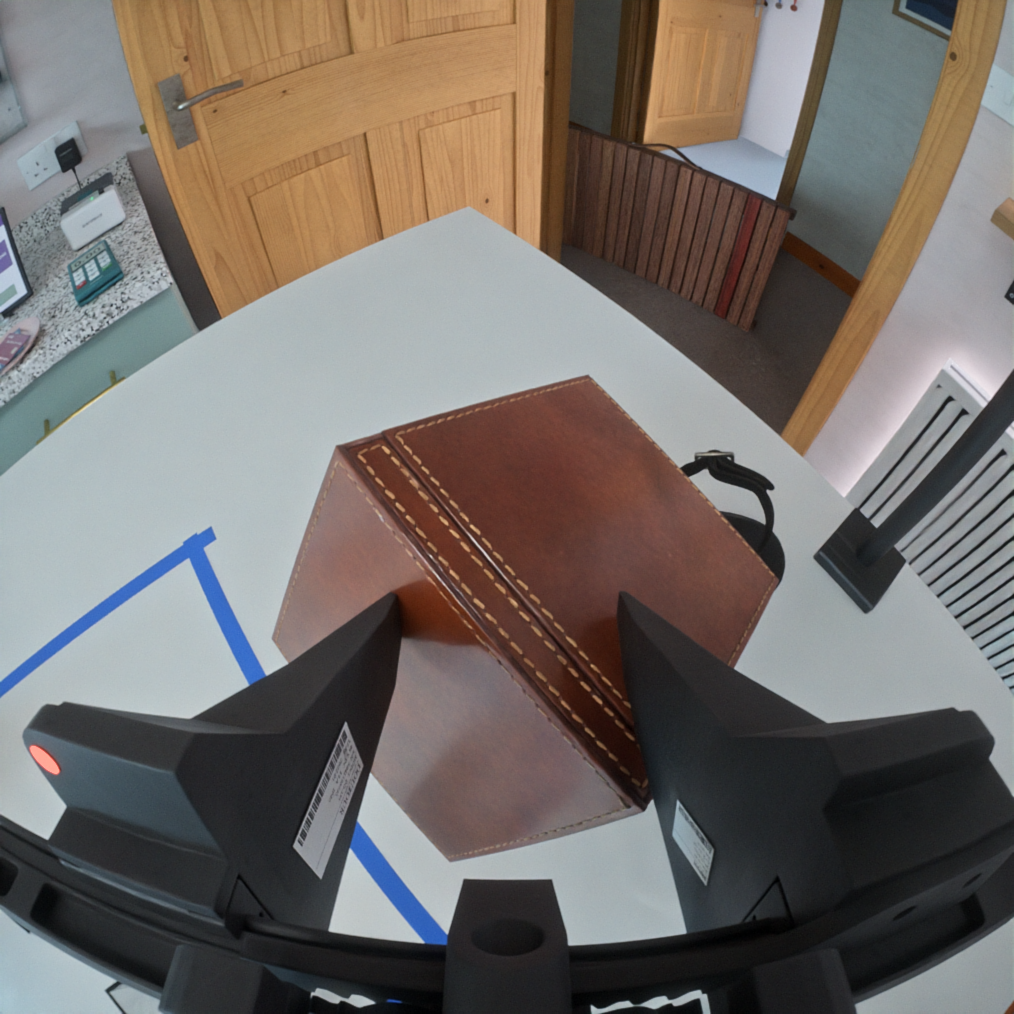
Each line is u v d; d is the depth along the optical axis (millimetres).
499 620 110
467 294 500
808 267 2027
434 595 112
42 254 664
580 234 1942
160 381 455
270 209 945
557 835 116
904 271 713
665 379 443
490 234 558
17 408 532
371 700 101
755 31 2102
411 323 479
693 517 171
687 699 83
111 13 476
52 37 421
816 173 1722
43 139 580
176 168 735
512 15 896
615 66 2122
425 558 110
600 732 103
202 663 319
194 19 532
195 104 664
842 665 316
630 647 110
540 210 1442
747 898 58
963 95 415
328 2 661
